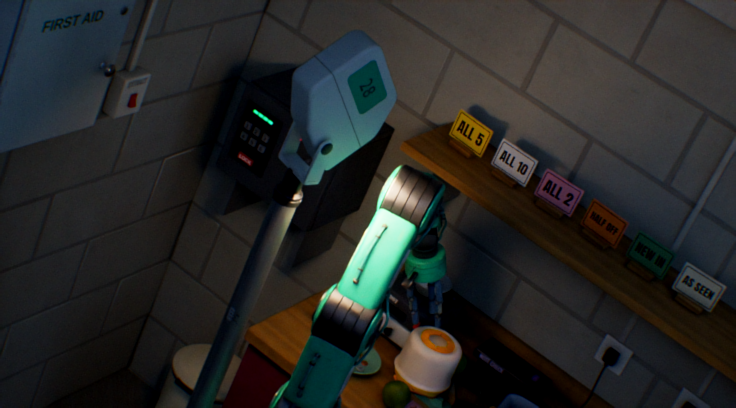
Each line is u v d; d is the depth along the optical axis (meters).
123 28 3.629
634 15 3.835
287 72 4.334
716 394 3.961
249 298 3.266
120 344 4.945
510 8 4.014
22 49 3.363
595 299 4.086
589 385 4.157
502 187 3.953
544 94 4.020
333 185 4.173
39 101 3.528
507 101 4.086
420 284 4.068
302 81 2.978
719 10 3.681
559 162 4.046
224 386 4.566
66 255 4.346
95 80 3.661
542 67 4.005
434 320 4.038
